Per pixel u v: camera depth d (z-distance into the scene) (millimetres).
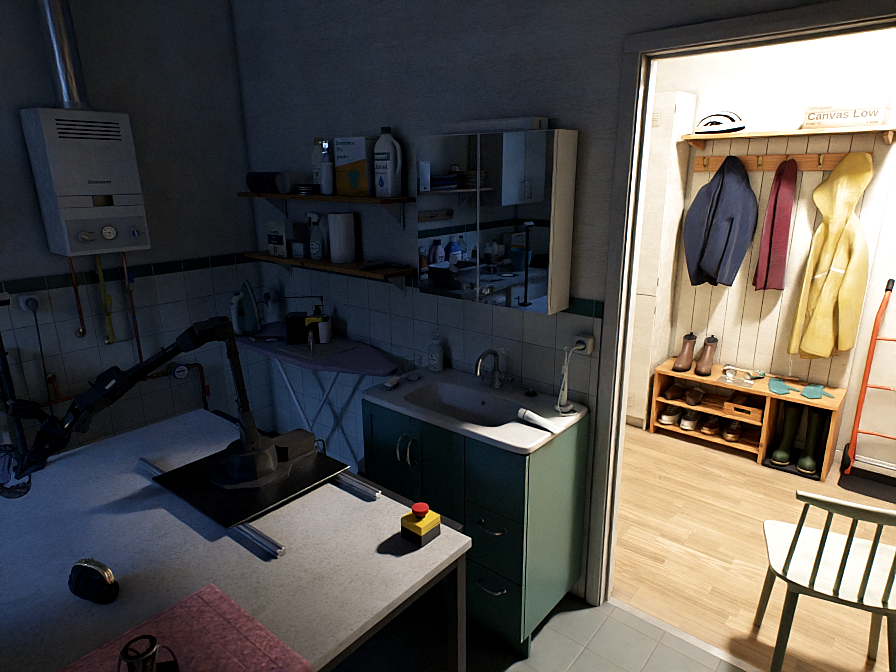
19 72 2446
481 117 2242
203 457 1793
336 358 2697
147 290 2961
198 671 1038
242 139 3218
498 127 2054
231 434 1943
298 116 2914
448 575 1413
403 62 2423
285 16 2810
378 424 2339
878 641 2142
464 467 2076
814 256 3354
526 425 2037
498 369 2373
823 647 2217
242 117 3197
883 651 2206
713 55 3506
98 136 2491
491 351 2311
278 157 3088
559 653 2175
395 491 2365
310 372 3330
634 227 2004
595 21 1894
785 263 3407
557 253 2038
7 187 2476
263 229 3322
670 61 3660
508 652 2179
